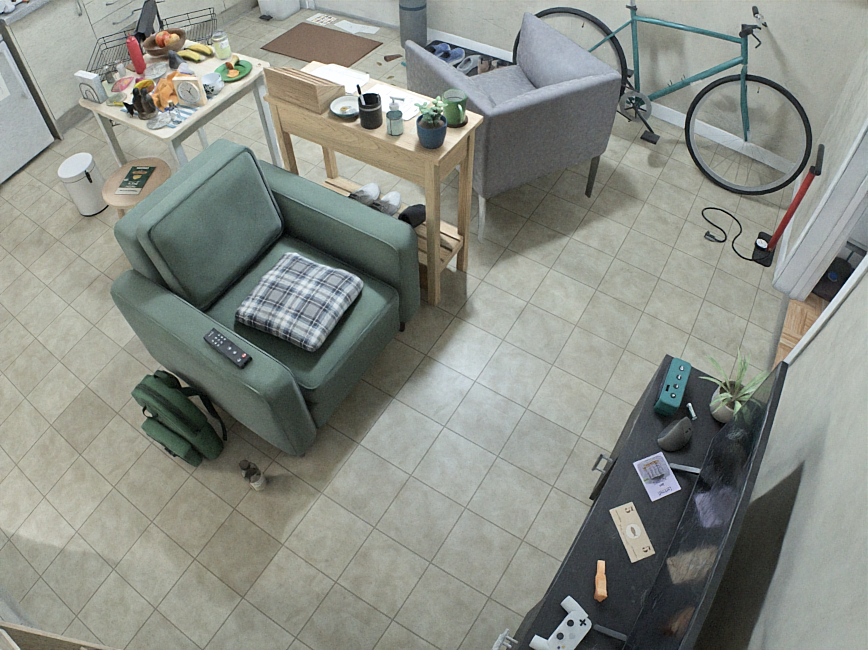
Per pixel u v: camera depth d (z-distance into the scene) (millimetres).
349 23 3981
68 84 3098
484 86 2594
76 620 1686
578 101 2263
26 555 1803
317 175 2970
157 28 3477
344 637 1720
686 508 1404
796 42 2502
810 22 2381
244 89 2299
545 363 2320
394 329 2183
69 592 1741
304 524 1938
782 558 1056
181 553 1858
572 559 1400
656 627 1066
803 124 2466
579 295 2520
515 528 1937
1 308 2471
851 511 862
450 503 1989
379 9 3845
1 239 2750
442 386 2258
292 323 1791
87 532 1877
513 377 2283
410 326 2420
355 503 1986
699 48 2858
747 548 1294
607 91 2307
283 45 3796
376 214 1955
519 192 2897
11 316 2443
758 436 1094
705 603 902
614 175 2989
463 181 2169
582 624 1268
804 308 2491
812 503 1051
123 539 1873
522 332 2406
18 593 1717
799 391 1498
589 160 3057
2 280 2577
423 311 2465
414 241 1941
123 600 1745
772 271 2620
